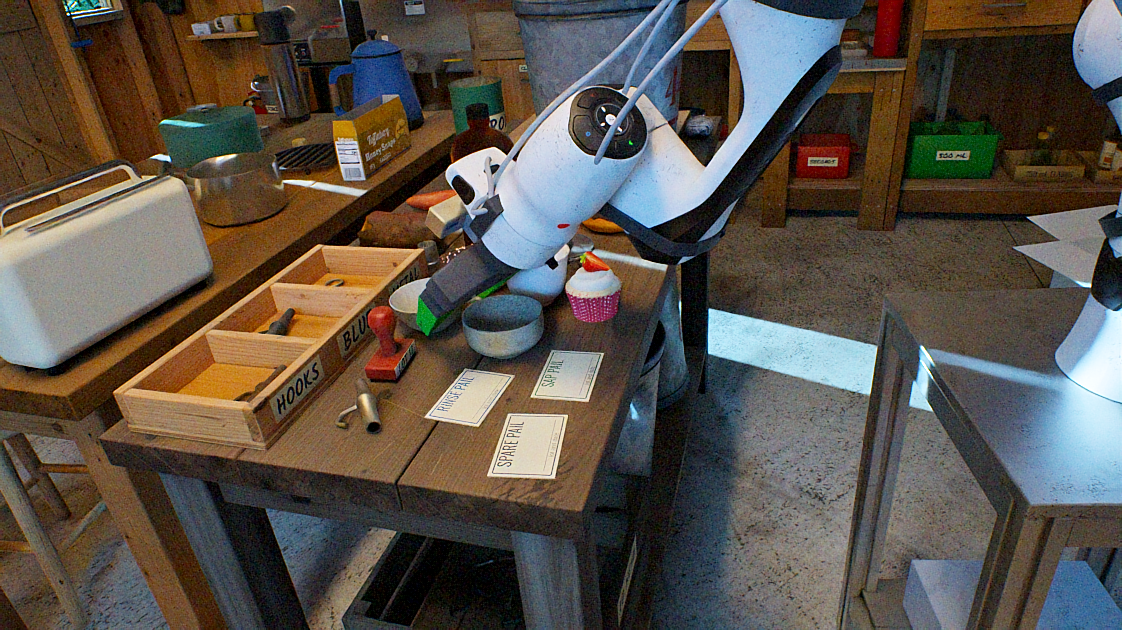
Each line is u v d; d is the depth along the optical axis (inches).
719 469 65.23
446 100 148.03
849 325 85.02
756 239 109.08
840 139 116.14
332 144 60.77
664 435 60.96
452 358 32.02
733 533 58.44
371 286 38.61
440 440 26.91
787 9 19.25
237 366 32.37
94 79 141.80
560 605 27.50
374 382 30.84
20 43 128.19
